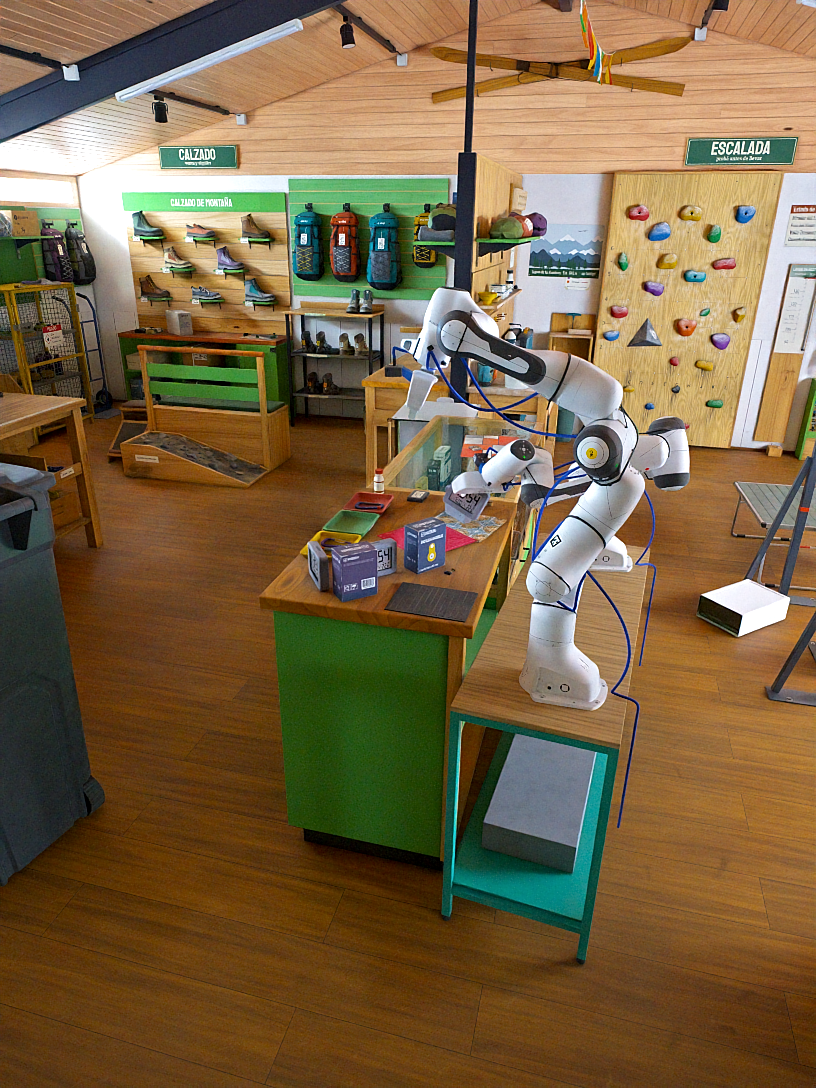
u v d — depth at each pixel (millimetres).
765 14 4756
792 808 2534
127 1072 1729
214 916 2119
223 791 2581
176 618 3694
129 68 4414
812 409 6106
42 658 2154
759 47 5410
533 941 2055
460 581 2057
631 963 1997
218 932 2071
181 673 3248
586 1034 1821
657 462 2067
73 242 7067
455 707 1807
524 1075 1732
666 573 4226
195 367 5661
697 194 5796
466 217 4255
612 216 6009
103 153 6618
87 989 1914
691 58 5539
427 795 2130
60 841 2367
